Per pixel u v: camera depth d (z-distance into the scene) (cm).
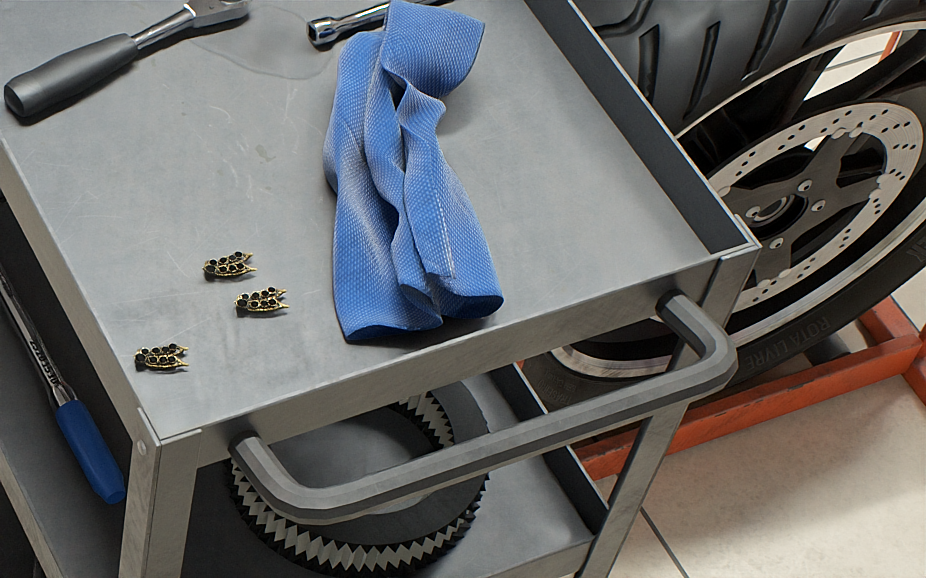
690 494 233.1
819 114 195.9
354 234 142.5
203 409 137.5
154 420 132.0
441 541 170.9
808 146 261.0
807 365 243.0
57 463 176.0
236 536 172.6
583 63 153.1
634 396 133.8
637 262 144.9
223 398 138.0
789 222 211.2
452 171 144.1
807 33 182.8
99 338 136.5
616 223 146.7
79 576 170.2
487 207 147.2
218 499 174.5
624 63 185.5
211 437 133.3
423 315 140.8
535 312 142.4
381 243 144.8
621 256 145.2
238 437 133.9
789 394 233.7
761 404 233.0
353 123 145.7
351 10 157.2
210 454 134.9
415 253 138.7
